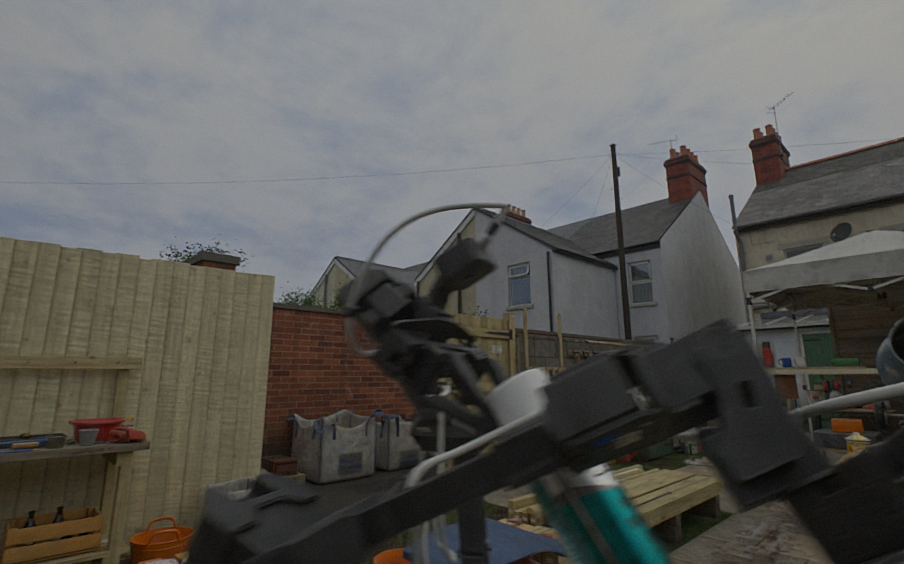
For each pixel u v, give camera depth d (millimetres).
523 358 5664
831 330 6221
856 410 5446
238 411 3339
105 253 2946
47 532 2252
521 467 274
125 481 2453
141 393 2963
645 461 6321
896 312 5803
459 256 438
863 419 5880
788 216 12683
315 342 6112
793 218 12790
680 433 286
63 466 2652
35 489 2560
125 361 2867
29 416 2586
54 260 2763
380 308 455
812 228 12469
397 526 290
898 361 2860
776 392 234
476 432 654
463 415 389
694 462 6190
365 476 5406
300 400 5855
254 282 3553
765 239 13215
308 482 5171
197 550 293
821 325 10195
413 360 414
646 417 244
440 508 285
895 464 200
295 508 350
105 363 2798
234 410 3312
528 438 276
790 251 12873
